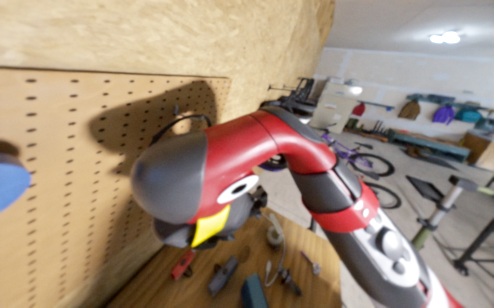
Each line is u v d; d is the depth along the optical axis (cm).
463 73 308.0
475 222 149.0
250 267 44.5
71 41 15.8
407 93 347.2
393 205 139.2
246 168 14.8
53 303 22.4
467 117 298.3
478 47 245.4
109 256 28.1
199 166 12.3
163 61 25.1
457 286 94.7
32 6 13.2
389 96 361.7
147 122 24.6
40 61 14.6
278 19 57.3
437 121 319.2
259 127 16.6
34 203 16.6
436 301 14.1
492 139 269.8
